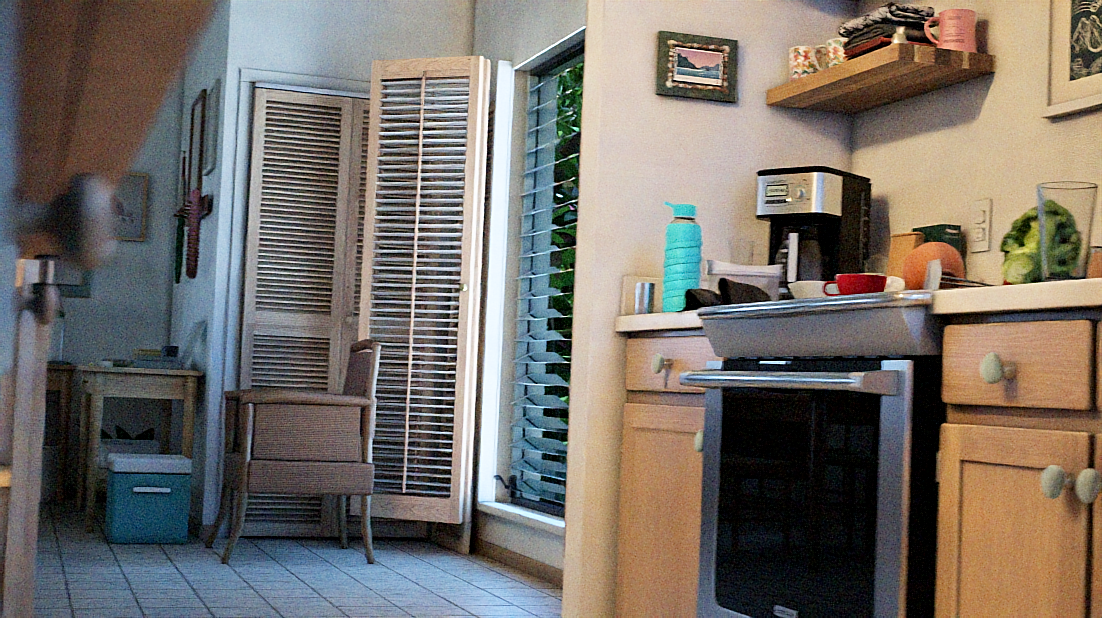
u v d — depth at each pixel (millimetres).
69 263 527
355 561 6119
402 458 7003
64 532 6718
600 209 3707
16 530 2888
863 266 3702
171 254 8732
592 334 3690
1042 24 3224
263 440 5947
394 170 7049
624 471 3651
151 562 5804
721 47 3805
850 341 2611
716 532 3045
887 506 2451
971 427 2336
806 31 3911
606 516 3687
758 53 3864
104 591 4999
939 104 3574
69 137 802
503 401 6533
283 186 6861
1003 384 2265
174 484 6443
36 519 3255
